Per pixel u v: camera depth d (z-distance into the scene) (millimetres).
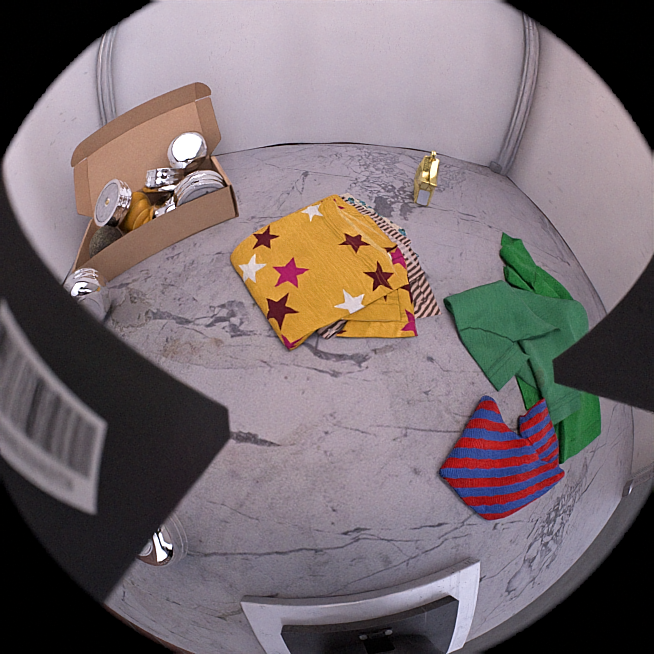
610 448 137
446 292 264
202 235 301
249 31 195
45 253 195
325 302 226
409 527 143
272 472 167
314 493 160
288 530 142
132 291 250
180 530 121
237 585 104
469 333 231
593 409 174
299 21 193
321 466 172
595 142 146
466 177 451
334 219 280
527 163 420
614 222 198
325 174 392
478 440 169
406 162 451
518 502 129
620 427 148
